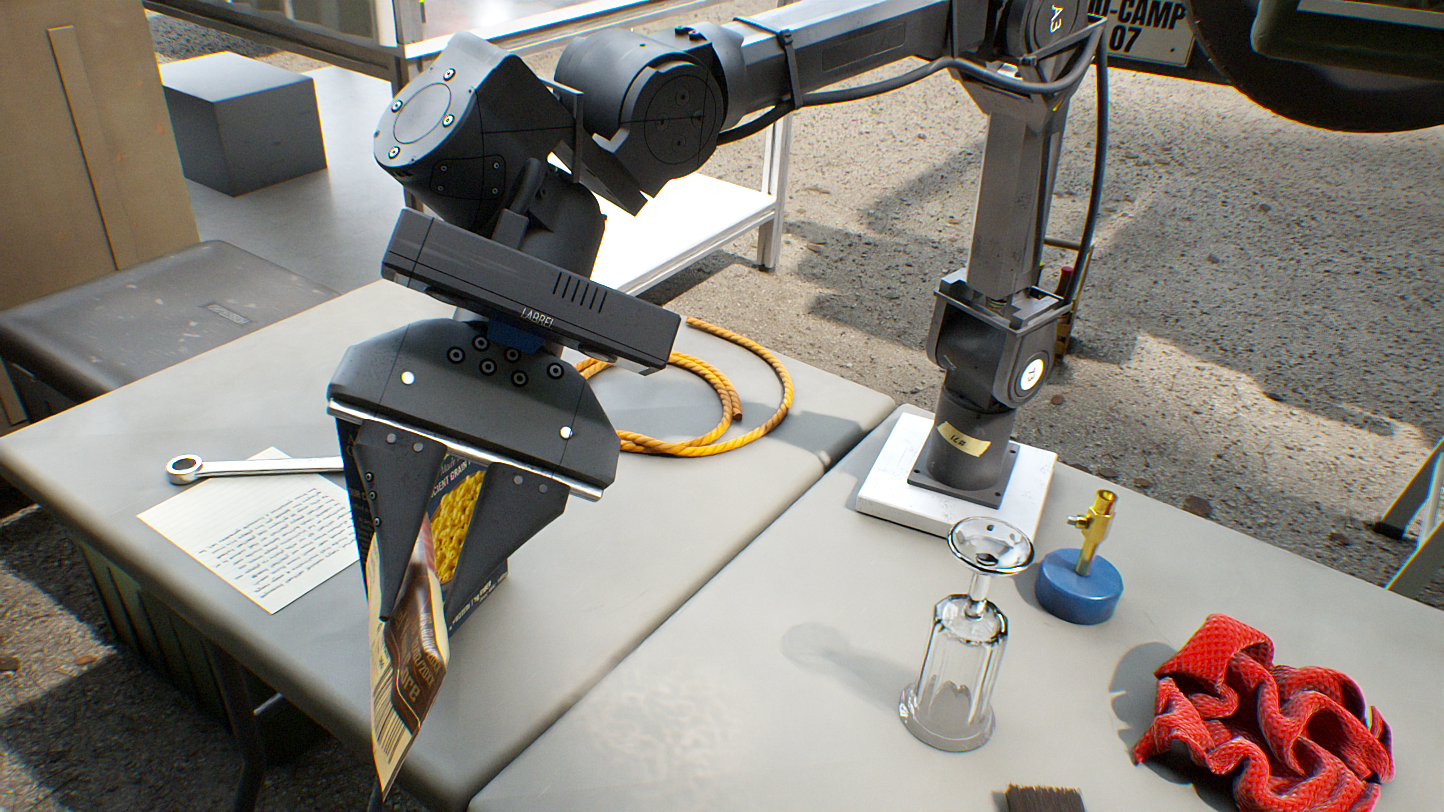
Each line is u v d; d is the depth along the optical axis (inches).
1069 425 94.28
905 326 108.72
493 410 18.25
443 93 17.68
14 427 69.59
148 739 61.09
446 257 16.49
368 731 26.59
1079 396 98.60
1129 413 96.48
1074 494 36.25
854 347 104.45
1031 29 24.11
